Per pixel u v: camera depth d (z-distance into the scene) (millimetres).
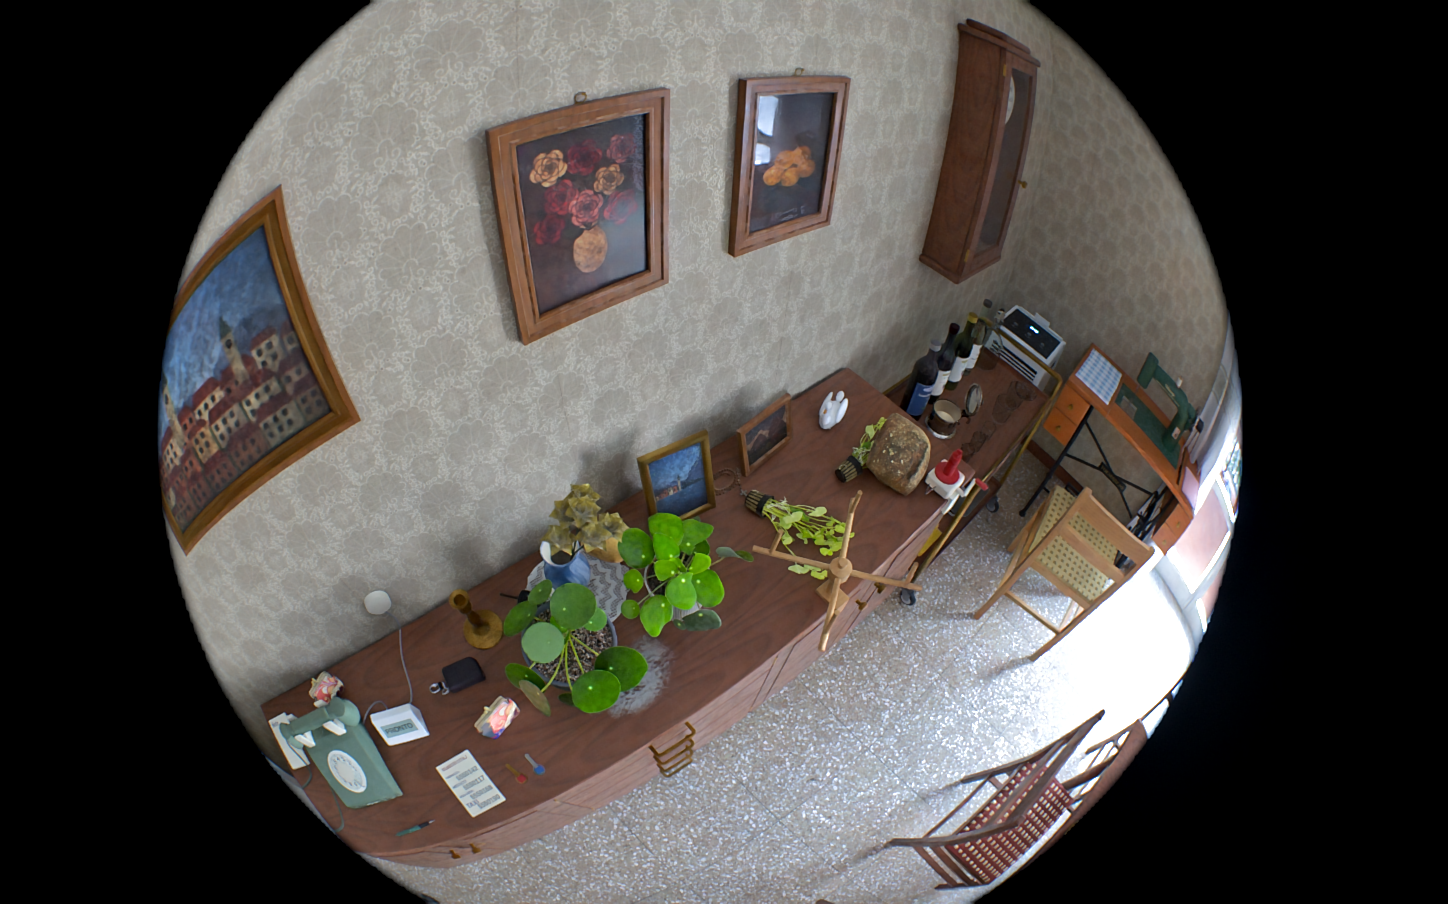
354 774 668
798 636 1027
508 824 816
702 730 1212
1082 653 1723
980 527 2189
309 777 641
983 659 1779
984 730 1574
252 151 298
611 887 1206
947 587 2003
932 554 1712
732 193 872
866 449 1288
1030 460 2445
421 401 738
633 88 629
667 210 793
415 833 656
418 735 814
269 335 484
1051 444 2346
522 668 805
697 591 952
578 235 736
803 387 1467
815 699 1722
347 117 398
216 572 550
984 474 1523
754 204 914
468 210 606
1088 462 2167
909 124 1031
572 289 793
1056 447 2324
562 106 587
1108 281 1688
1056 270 1917
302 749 699
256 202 365
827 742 1611
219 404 457
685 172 787
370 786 671
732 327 1112
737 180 845
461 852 868
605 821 1398
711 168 812
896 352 1745
